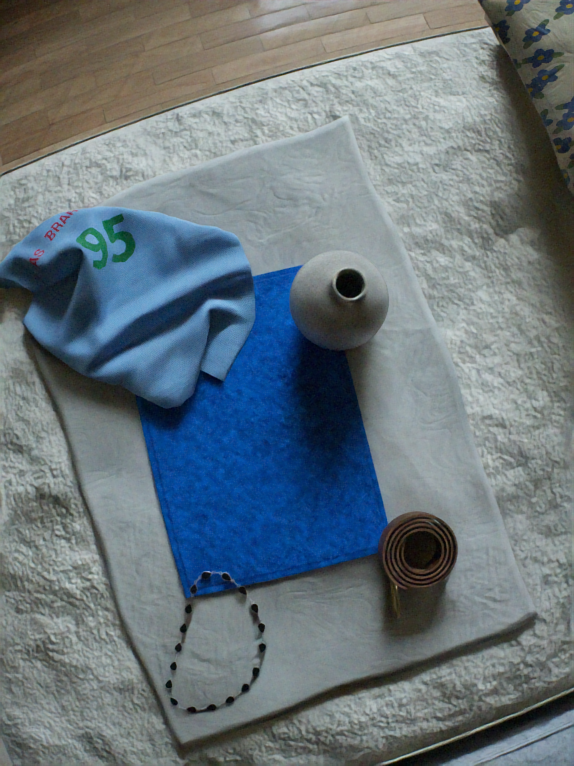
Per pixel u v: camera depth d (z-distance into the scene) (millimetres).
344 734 791
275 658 796
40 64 1451
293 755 788
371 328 764
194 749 788
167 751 787
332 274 742
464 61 888
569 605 810
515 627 800
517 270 856
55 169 871
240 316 832
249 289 836
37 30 1463
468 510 816
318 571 809
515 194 868
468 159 872
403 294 844
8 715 788
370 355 837
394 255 850
